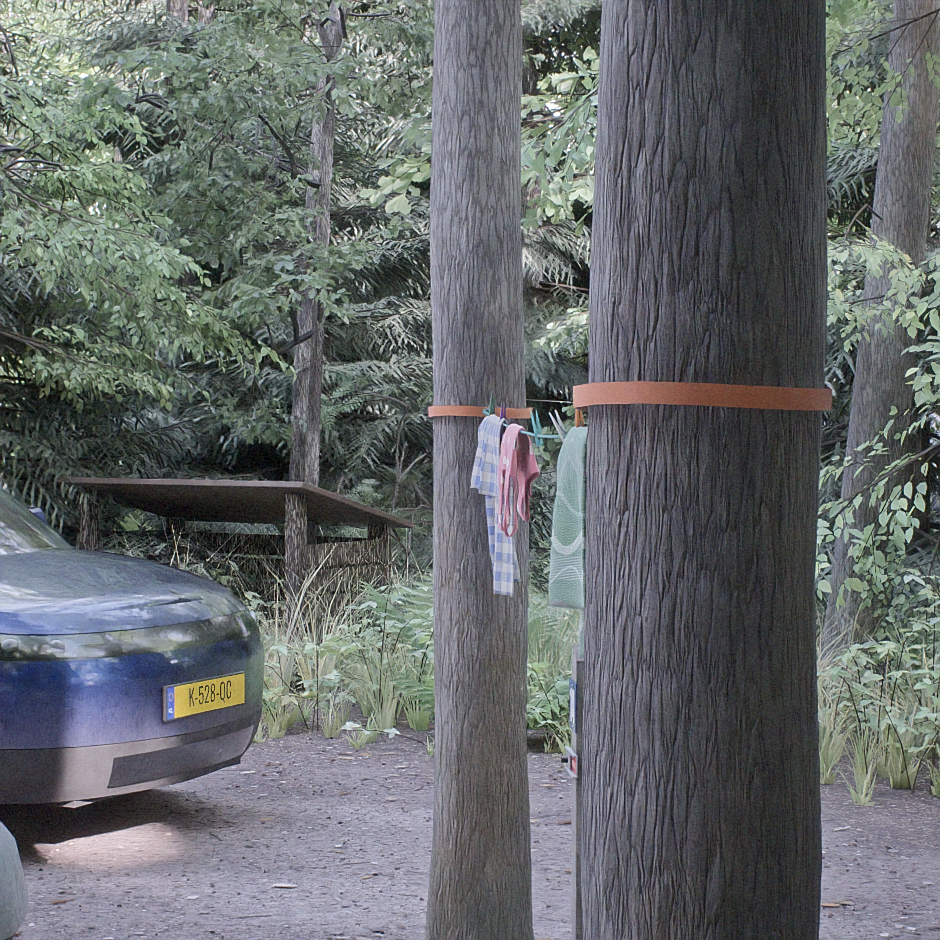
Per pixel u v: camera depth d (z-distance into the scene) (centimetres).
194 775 808.7
